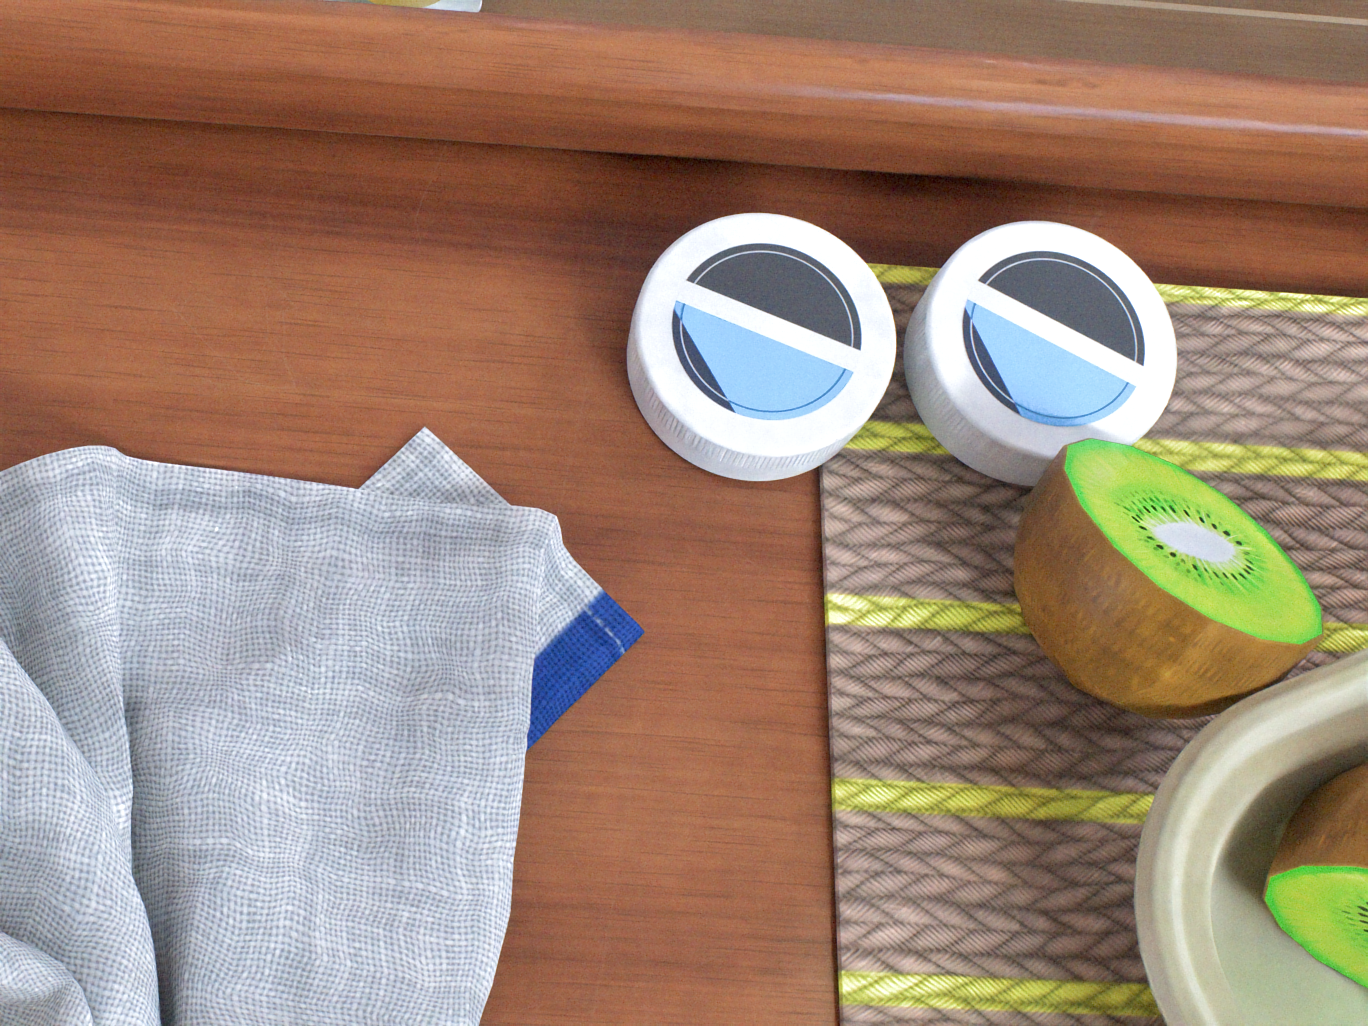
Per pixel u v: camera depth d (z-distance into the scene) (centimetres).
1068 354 51.8
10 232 52.5
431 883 47.9
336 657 49.9
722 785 50.3
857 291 51.7
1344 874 46.5
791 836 50.1
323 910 47.4
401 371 52.4
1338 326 54.7
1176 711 48.4
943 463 52.7
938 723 50.9
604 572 51.5
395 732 49.2
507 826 48.3
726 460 51.2
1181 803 46.9
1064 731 51.1
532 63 51.2
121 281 52.4
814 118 52.2
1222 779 47.5
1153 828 46.8
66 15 50.3
